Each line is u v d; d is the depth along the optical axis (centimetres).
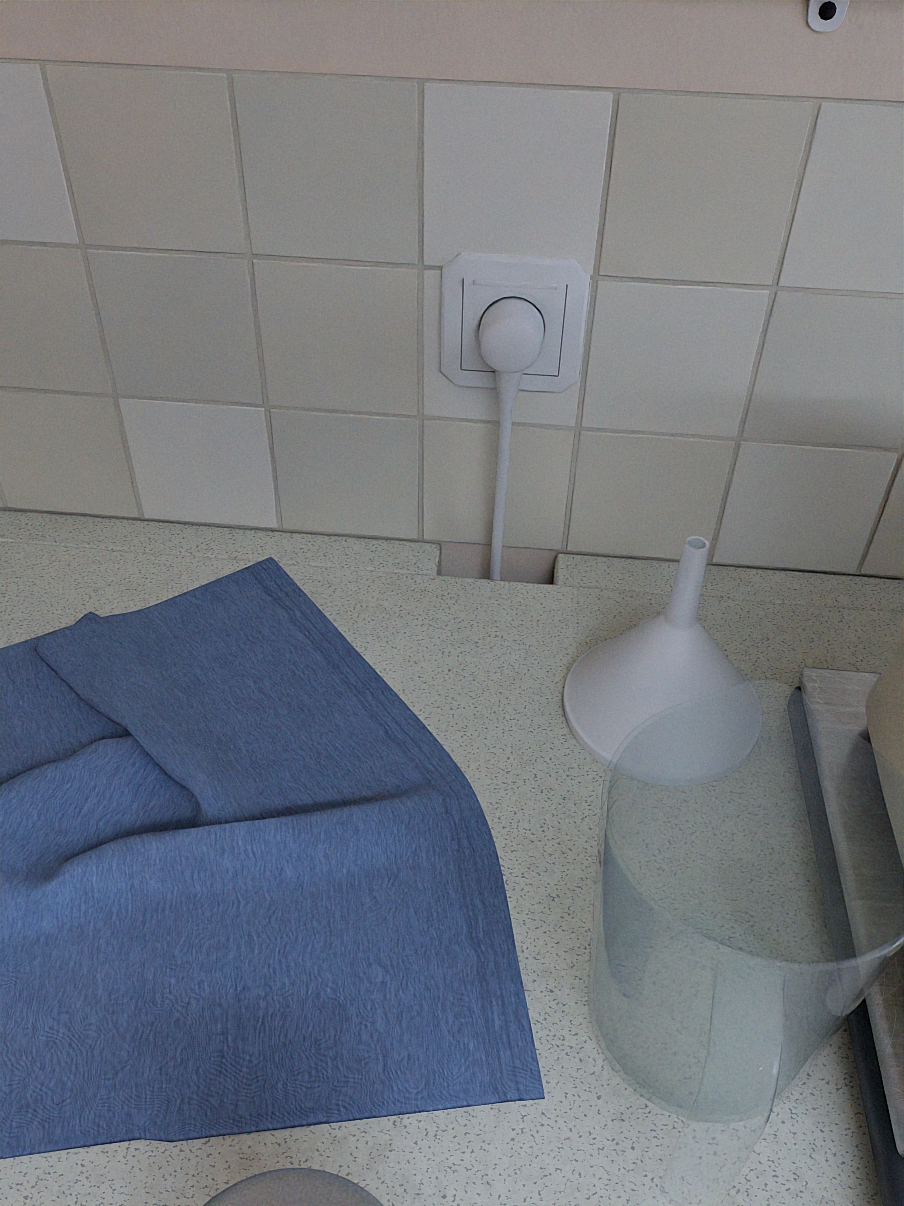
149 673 60.5
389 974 48.3
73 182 58.5
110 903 50.6
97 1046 45.6
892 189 54.2
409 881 52.1
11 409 69.0
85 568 70.2
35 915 49.5
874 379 61.4
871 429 63.5
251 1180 29.4
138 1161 42.3
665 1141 43.2
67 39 54.0
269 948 49.2
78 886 50.1
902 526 67.9
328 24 52.3
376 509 71.4
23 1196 41.2
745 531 69.5
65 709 60.3
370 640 65.4
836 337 59.9
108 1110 43.5
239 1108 43.7
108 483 72.3
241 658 63.7
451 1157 42.6
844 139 52.9
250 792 55.2
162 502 72.9
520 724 60.4
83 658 61.4
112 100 55.3
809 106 52.0
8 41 54.4
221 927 50.0
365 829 52.7
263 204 58.2
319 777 56.9
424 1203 41.3
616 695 57.8
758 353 61.2
